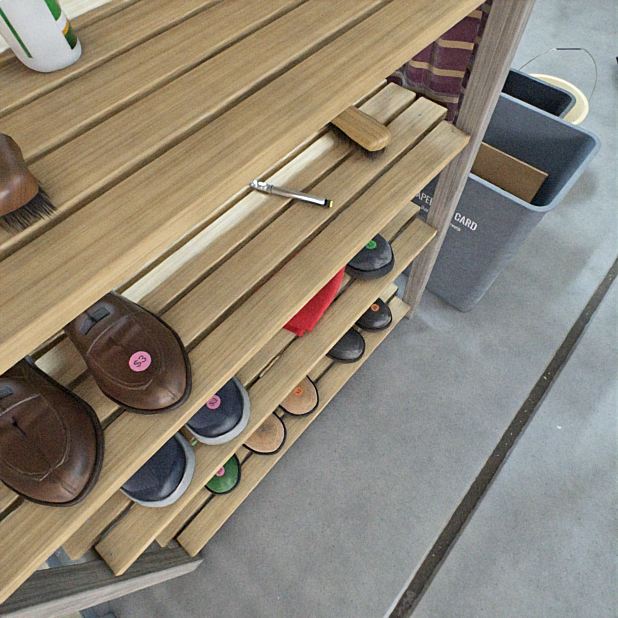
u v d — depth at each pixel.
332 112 0.322
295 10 0.380
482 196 0.846
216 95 0.319
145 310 0.487
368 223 0.561
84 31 0.369
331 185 0.598
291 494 0.995
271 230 0.559
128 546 0.584
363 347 1.073
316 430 1.069
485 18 0.608
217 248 0.545
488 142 1.048
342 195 0.588
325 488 1.000
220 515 0.908
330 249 0.540
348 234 0.552
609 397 1.096
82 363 0.467
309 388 0.998
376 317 1.087
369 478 1.009
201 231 0.576
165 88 0.325
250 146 0.289
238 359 0.466
